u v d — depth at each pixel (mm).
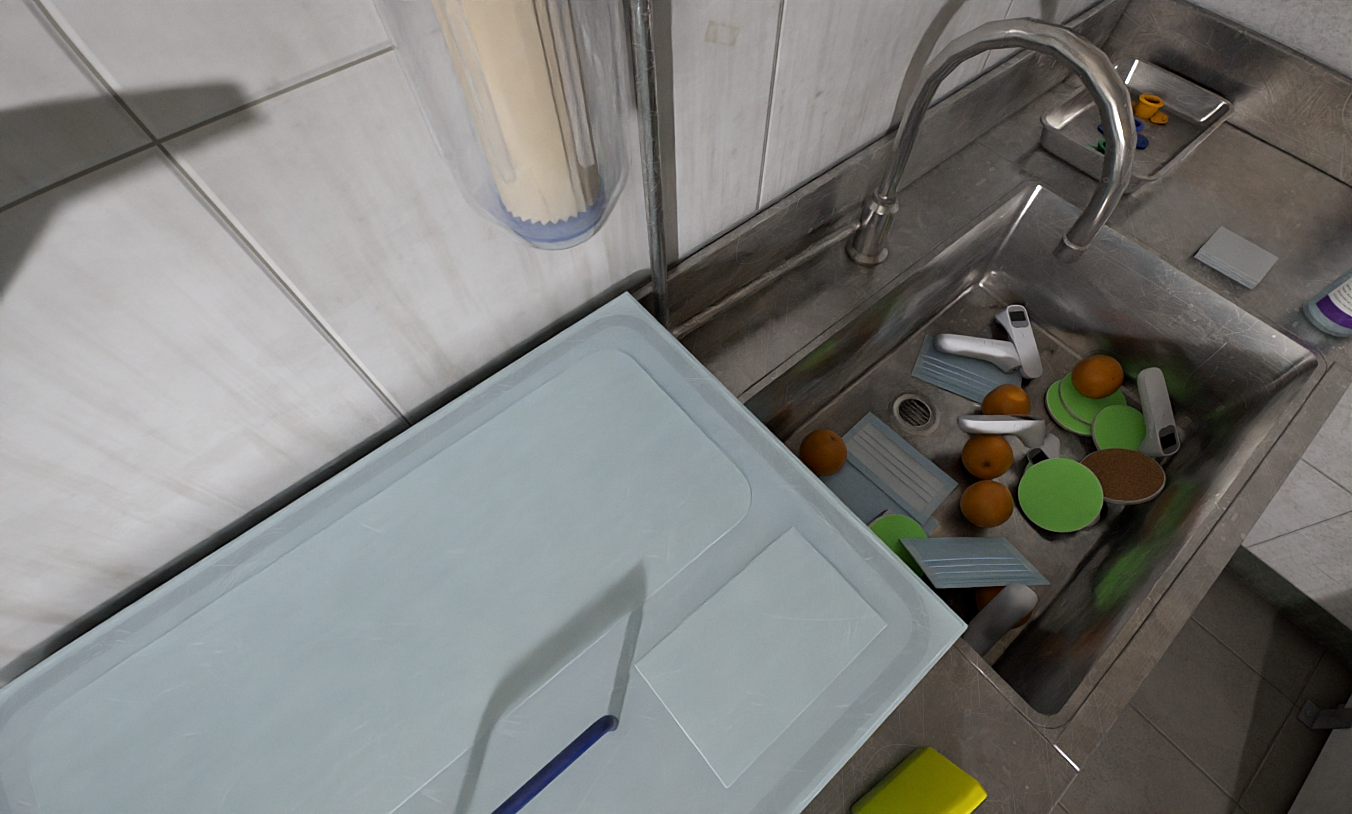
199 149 290
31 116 242
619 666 408
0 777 370
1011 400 873
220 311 352
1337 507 1183
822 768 378
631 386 520
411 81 335
